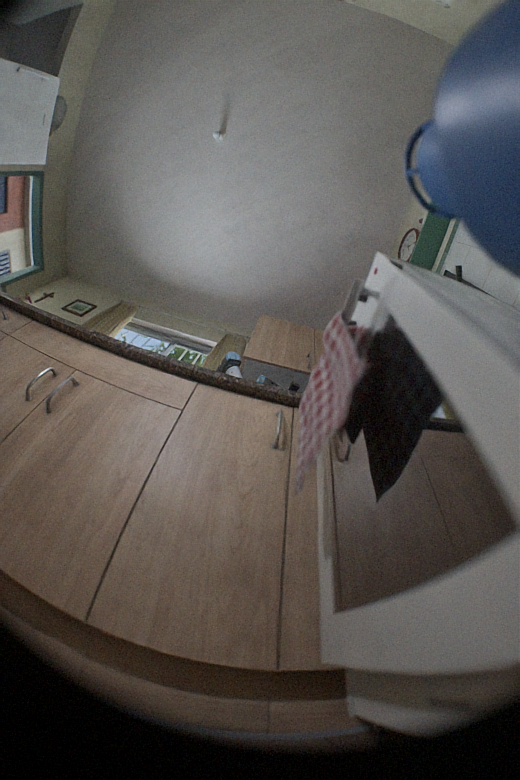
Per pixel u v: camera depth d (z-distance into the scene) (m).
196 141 1.703
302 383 1.560
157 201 1.890
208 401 0.750
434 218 1.269
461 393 0.216
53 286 1.856
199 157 1.761
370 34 1.325
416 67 1.436
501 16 0.071
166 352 1.837
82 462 0.413
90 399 0.570
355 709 0.115
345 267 2.162
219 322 2.336
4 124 0.588
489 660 0.057
